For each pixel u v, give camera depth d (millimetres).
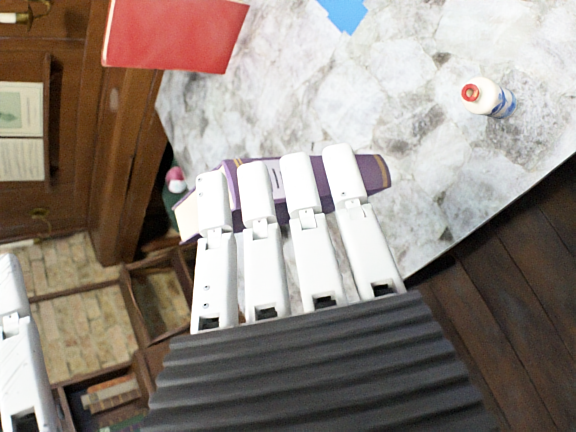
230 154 644
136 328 1575
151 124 1084
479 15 277
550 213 833
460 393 62
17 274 122
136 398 1353
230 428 69
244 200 152
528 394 915
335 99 430
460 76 305
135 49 497
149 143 1151
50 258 1700
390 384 69
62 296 1521
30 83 949
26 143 1127
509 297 949
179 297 1940
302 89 473
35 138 1172
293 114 495
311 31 443
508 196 288
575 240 788
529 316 905
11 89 933
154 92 982
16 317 112
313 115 465
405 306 93
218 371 83
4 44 829
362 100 399
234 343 92
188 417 71
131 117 1023
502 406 984
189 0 478
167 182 1273
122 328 1695
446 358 73
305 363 82
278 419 69
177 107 806
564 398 828
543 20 236
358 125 409
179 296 1943
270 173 286
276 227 146
